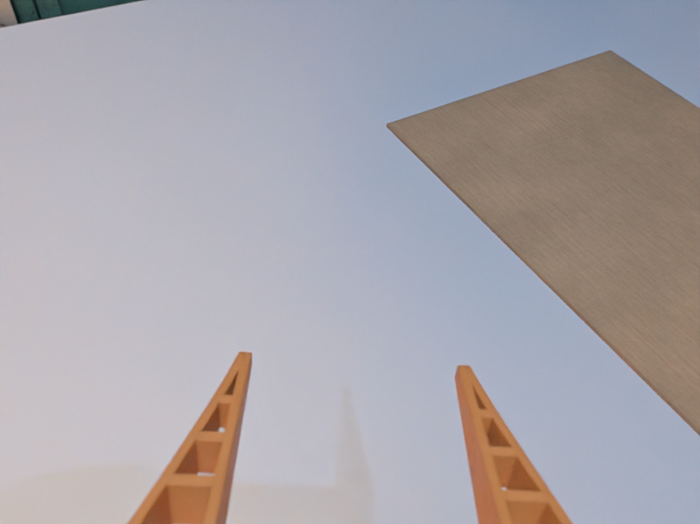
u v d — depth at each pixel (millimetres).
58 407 345
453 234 460
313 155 506
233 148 503
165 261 420
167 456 332
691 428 370
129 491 318
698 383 387
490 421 170
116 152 488
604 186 506
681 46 680
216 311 397
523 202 485
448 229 463
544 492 147
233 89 557
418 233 458
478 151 522
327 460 338
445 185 495
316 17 654
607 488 341
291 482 329
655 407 378
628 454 356
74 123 507
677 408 374
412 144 521
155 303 397
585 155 531
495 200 483
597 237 466
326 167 498
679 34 698
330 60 602
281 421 351
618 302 426
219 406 165
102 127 506
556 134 547
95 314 387
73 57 568
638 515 333
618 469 349
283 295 409
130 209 449
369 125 539
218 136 512
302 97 558
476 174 502
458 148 522
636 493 341
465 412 175
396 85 583
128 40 594
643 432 366
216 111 533
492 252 451
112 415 345
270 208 462
